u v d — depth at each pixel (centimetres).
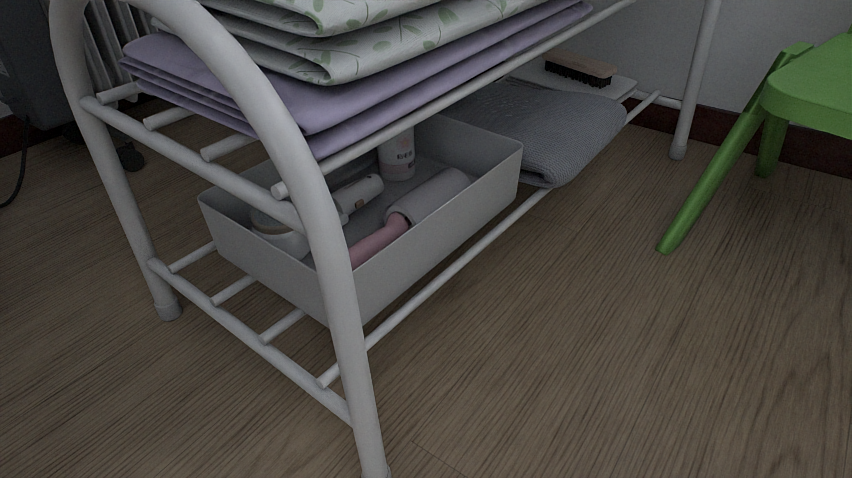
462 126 76.4
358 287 53.5
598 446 59.8
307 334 73.5
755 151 108.1
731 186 100.1
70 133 114.6
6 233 92.8
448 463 58.5
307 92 41.2
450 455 59.3
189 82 46.6
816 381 66.0
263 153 113.1
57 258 87.2
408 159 78.1
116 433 62.2
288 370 55.0
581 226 91.3
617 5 73.2
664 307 76.2
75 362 70.4
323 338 72.8
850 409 62.8
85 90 54.6
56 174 107.9
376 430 49.5
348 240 68.7
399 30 42.4
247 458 59.4
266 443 60.8
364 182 73.1
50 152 115.2
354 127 42.1
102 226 93.9
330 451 59.9
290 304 78.0
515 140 71.8
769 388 65.3
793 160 104.9
